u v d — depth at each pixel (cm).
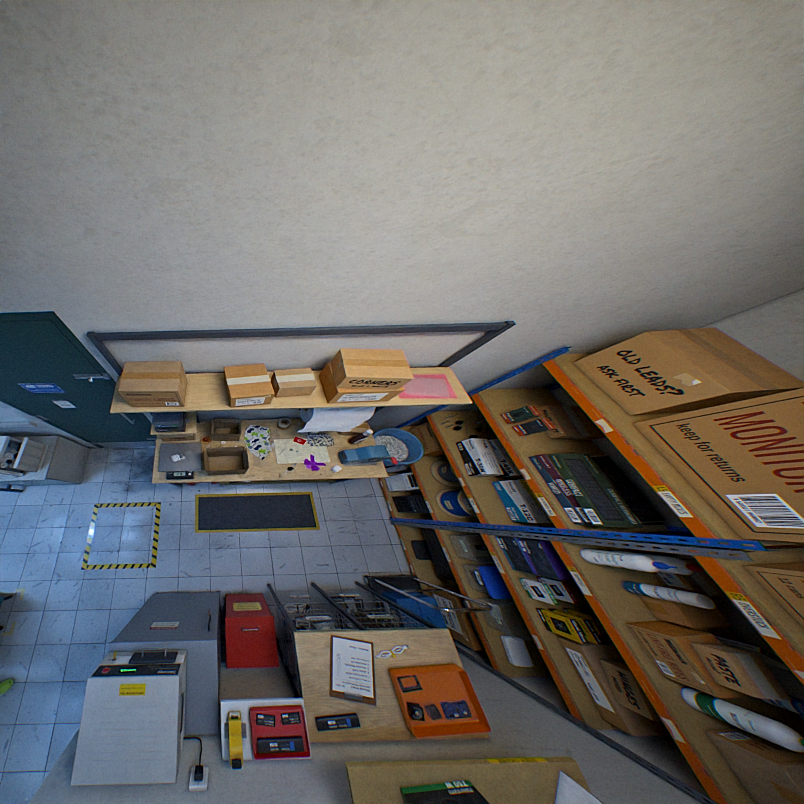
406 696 116.8
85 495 256.6
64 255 69.1
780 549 81.2
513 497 150.3
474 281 80.5
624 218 63.4
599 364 108.0
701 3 35.9
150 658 120.4
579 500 113.1
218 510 247.0
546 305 91.2
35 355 112.7
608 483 114.0
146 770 96.0
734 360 87.9
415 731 109.5
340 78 41.5
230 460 182.5
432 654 124.1
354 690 117.9
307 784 94.7
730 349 90.5
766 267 78.1
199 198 57.1
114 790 94.3
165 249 68.2
